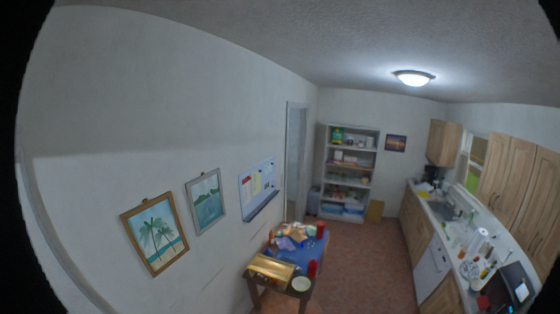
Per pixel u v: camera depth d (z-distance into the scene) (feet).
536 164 1.019
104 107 0.968
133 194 1.396
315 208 10.374
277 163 5.589
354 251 7.562
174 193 2.039
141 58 1.269
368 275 5.950
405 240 7.853
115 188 1.157
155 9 1.079
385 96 8.999
